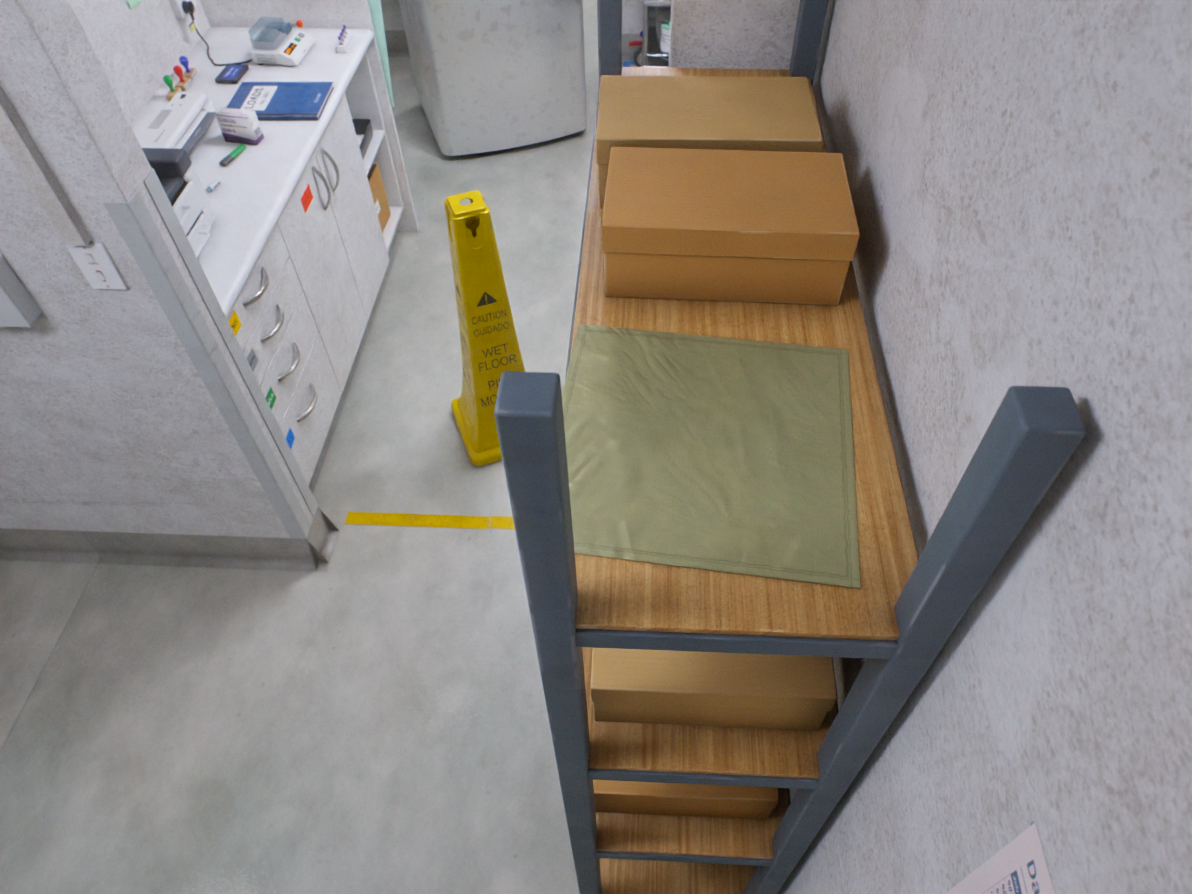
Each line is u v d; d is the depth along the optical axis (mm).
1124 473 434
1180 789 382
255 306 2190
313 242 2556
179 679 2309
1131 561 426
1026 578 540
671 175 900
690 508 730
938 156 730
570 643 672
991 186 615
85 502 2352
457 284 2398
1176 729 386
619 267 883
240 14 2953
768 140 948
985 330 617
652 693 877
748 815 1205
